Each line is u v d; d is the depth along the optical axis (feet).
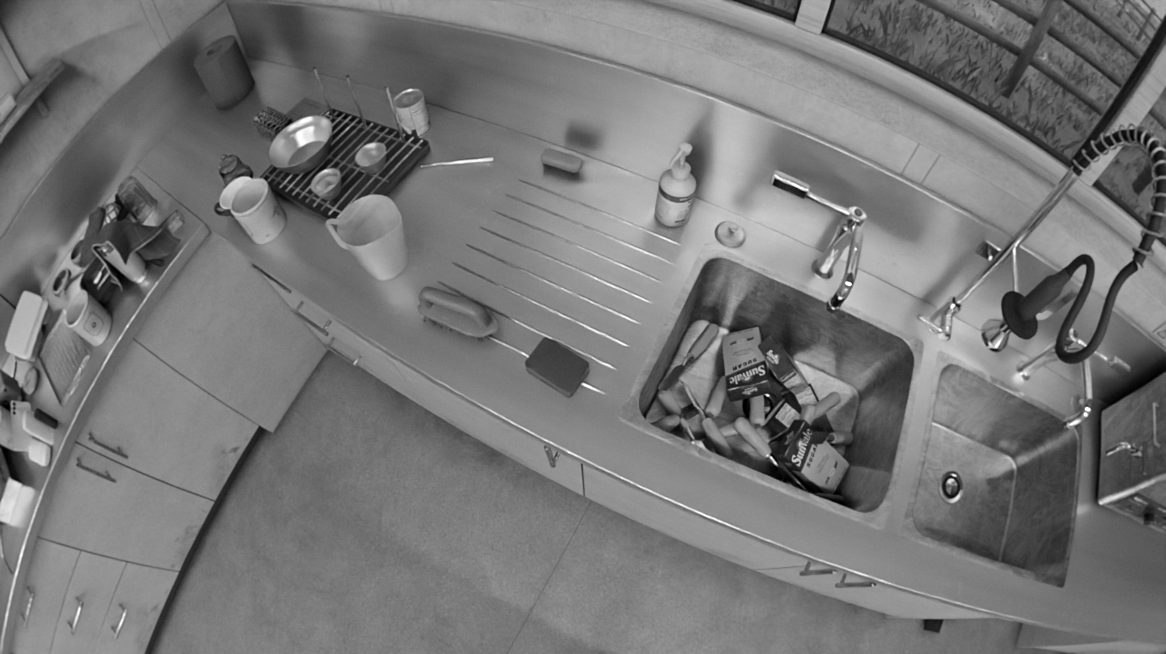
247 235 3.316
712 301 3.780
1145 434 2.077
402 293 3.116
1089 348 1.355
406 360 2.884
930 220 2.725
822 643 4.407
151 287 3.022
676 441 2.715
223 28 4.145
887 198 2.788
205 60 3.663
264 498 4.901
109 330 2.770
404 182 3.605
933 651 4.203
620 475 2.611
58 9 1.957
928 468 3.387
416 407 5.702
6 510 1.628
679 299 3.177
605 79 3.112
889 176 2.660
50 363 2.513
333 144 3.812
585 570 4.868
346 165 3.680
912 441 2.723
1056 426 2.843
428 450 5.447
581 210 3.510
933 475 3.355
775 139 2.888
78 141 2.883
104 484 2.794
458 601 4.590
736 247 3.407
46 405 2.322
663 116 3.156
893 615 4.215
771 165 3.061
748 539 3.337
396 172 3.640
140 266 2.982
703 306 3.842
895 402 3.036
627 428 2.748
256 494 4.910
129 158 3.656
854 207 2.830
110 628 2.644
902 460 2.661
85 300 2.618
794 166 2.977
